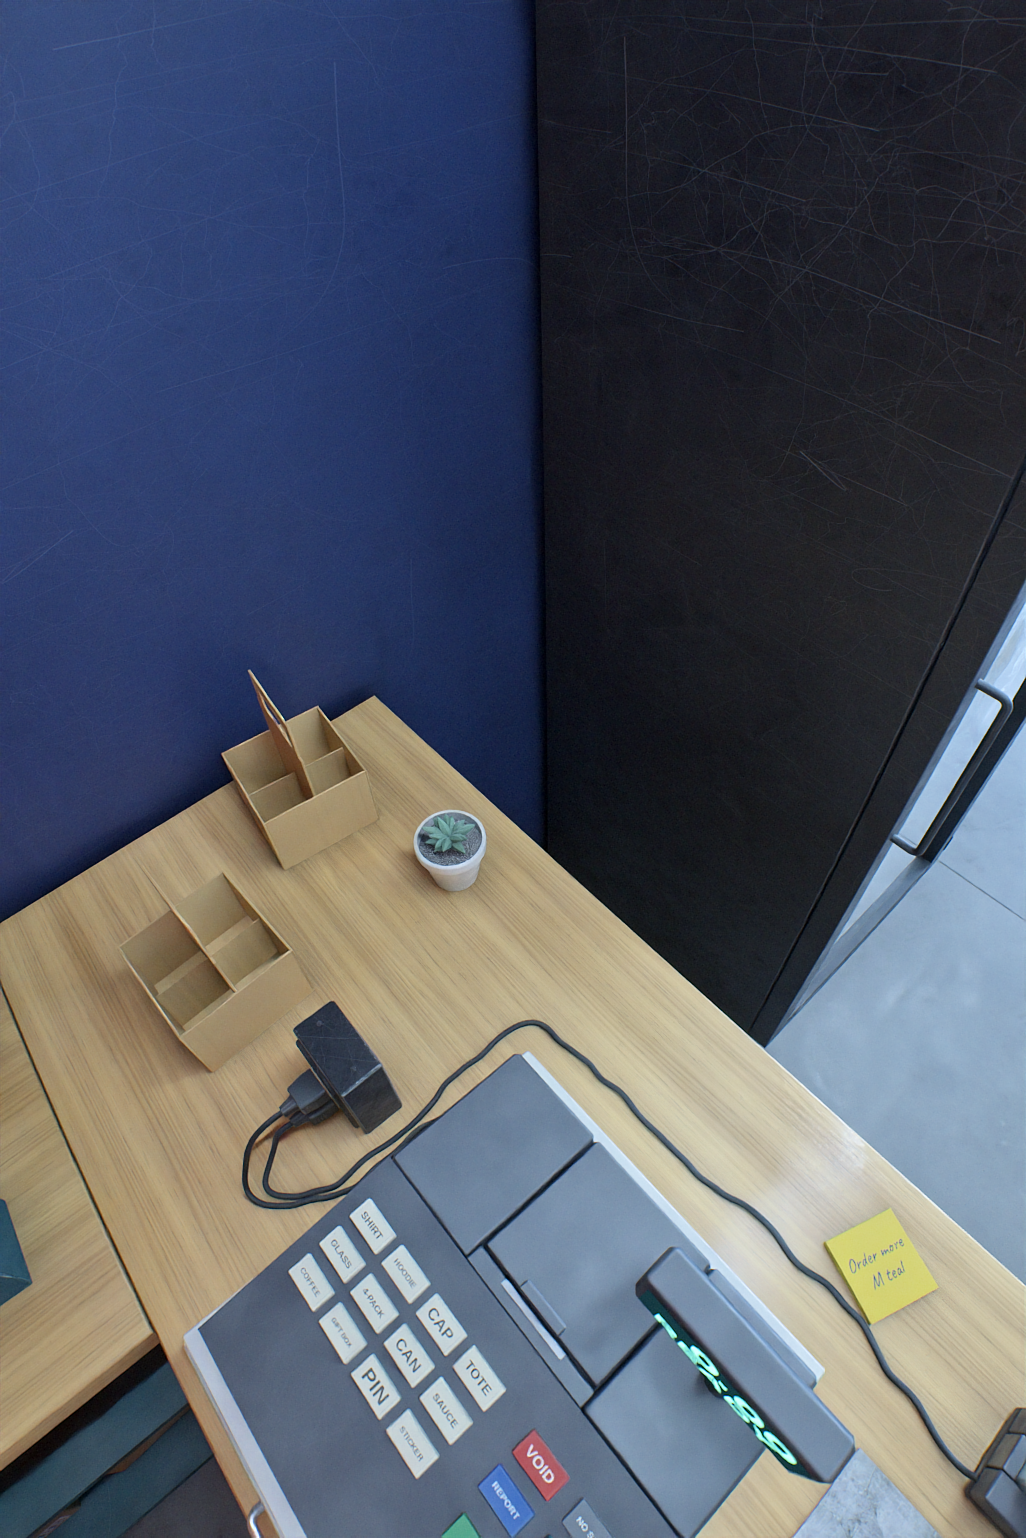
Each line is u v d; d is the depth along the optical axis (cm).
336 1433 54.1
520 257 98.5
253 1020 86.8
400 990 92.2
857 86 59.3
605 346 96.6
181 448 84.7
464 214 89.9
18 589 81.4
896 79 57.0
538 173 92.9
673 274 83.1
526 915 97.9
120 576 88.5
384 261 87.1
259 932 91.4
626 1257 58.6
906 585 81.5
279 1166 79.6
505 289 100.0
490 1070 85.3
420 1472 51.6
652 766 140.3
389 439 102.2
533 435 118.7
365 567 112.3
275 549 100.5
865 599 86.6
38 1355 68.7
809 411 79.6
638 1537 47.6
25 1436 64.9
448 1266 59.3
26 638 85.0
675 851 149.5
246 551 97.8
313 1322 58.6
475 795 110.9
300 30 67.9
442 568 122.6
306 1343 57.9
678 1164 77.5
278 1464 53.5
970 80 53.4
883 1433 61.4
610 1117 81.1
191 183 70.0
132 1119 83.5
